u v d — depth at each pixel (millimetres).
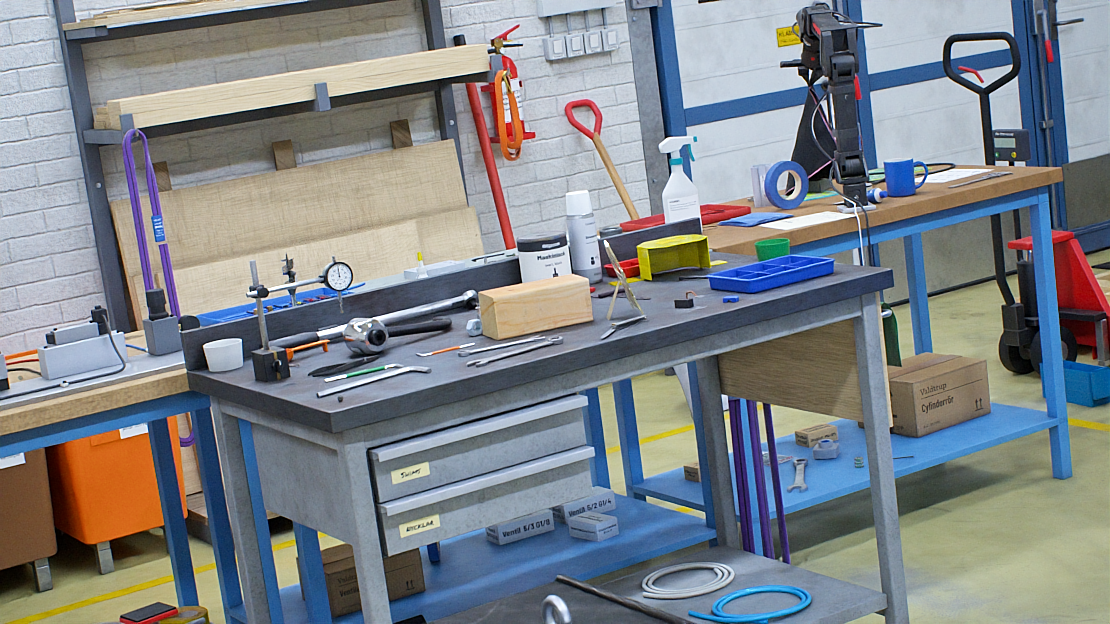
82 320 6315
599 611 2337
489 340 3830
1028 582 4695
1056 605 4519
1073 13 8587
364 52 6768
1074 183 8669
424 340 3922
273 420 3693
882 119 8051
